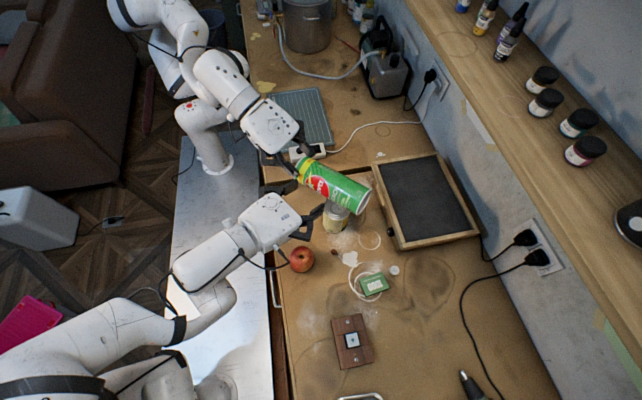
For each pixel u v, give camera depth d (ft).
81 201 6.106
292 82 3.786
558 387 2.165
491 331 2.355
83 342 1.226
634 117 1.427
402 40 3.604
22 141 4.480
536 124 1.527
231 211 3.493
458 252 2.677
